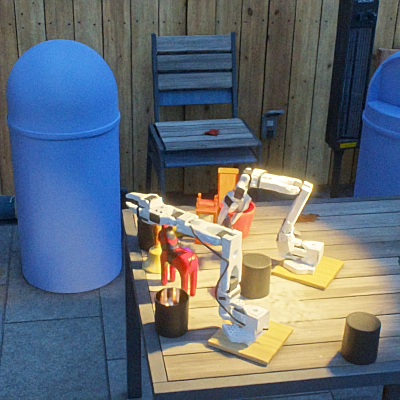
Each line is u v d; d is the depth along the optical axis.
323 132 4.175
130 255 2.159
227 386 1.659
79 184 3.097
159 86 3.730
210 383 1.665
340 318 1.909
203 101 3.812
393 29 3.973
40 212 3.153
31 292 3.315
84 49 3.035
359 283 2.055
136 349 2.615
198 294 1.986
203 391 1.653
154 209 1.838
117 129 3.190
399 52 3.143
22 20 3.633
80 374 2.824
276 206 2.468
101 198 3.187
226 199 2.066
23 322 3.118
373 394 2.763
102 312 3.191
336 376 1.699
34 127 2.983
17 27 3.644
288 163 4.223
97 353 2.940
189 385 1.657
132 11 3.703
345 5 3.493
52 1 3.618
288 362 1.738
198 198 2.164
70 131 2.985
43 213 3.150
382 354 1.774
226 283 1.761
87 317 3.162
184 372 1.697
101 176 3.144
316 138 4.184
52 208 3.129
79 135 2.997
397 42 4.009
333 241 2.264
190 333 1.830
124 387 2.764
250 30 3.846
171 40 3.706
